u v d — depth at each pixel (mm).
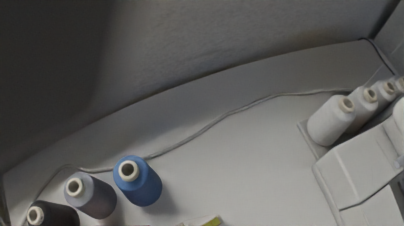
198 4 327
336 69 497
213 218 406
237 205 418
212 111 458
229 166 434
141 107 458
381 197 323
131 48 363
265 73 483
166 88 514
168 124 450
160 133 446
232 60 512
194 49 432
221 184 426
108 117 452
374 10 448
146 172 326
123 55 369
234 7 358
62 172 425
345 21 481
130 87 457
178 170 430
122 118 452
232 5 352
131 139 442
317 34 513
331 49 513
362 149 341
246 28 423
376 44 553
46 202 316
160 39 372
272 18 415
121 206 413
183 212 414
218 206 417
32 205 310
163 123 450
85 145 438
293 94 467
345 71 497
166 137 444
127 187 320
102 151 436
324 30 502
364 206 319
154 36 360
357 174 331
